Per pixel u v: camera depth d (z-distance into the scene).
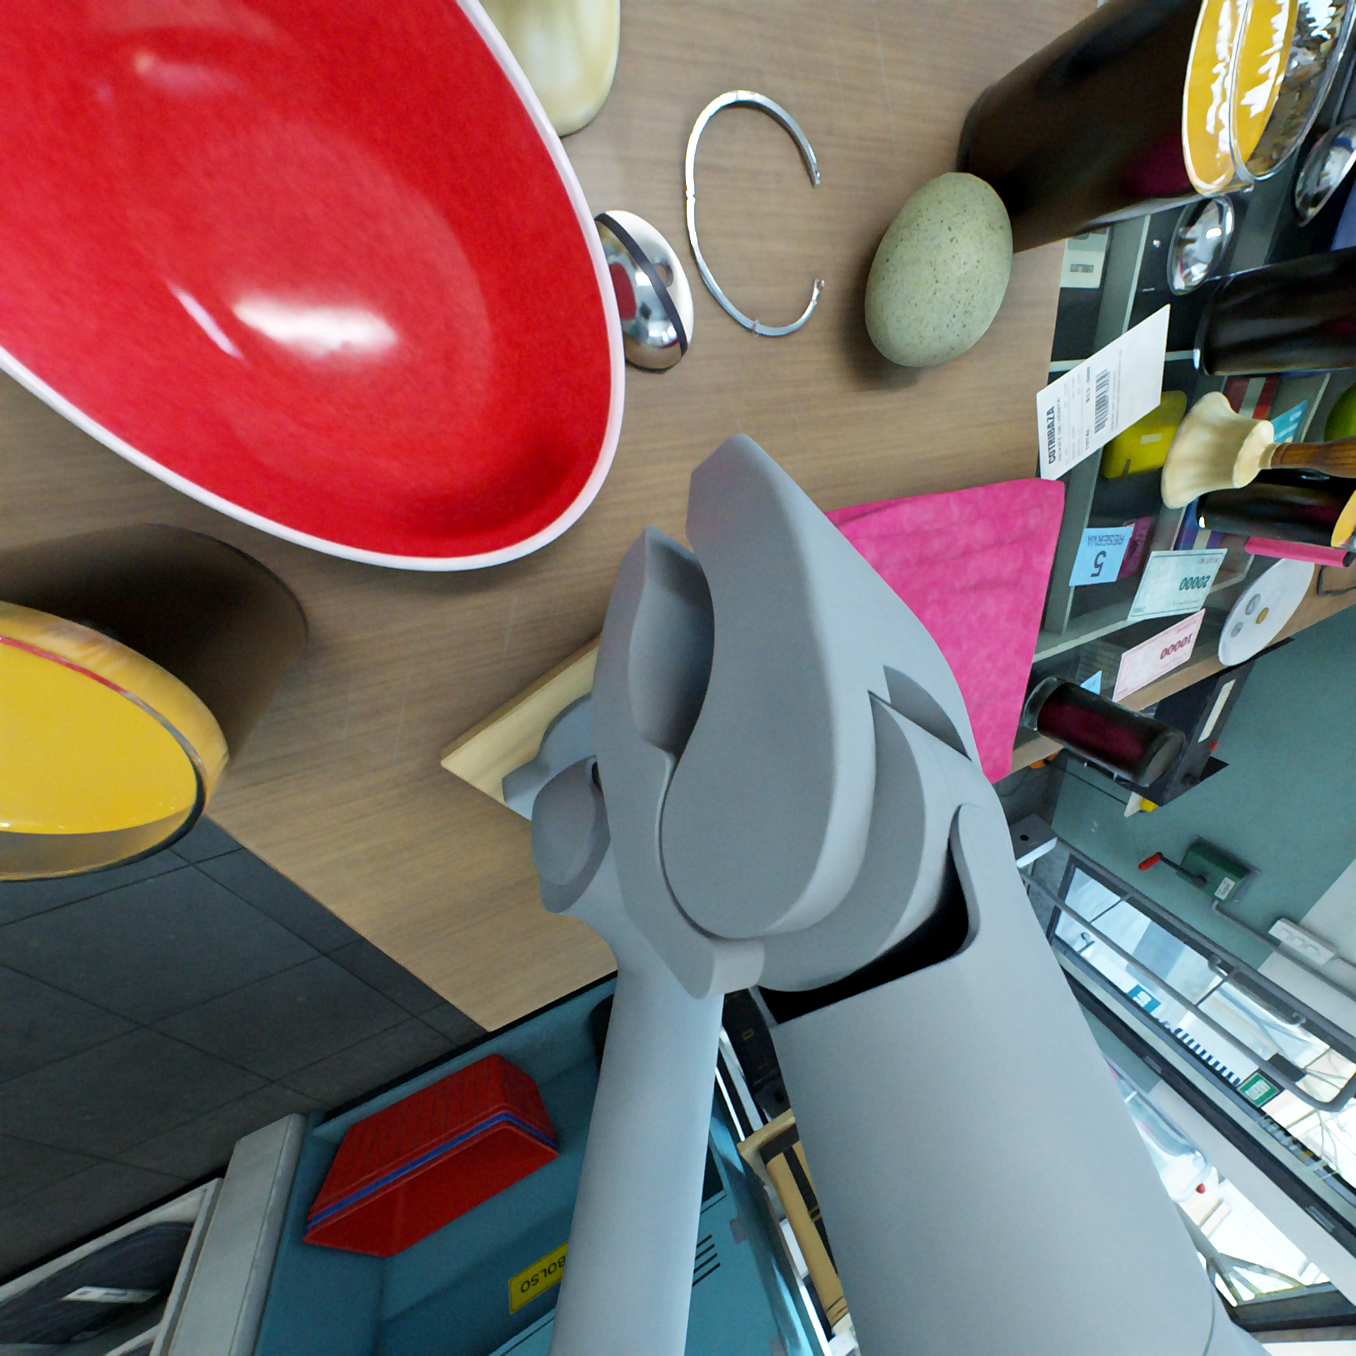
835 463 0.283
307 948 1.082
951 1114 0.075
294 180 0.146
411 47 0.128
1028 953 0.090
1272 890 1.746
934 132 0.228
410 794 0.259
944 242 0.210
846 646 0.087
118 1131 1.078
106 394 0.127
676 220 0.200
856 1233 0.079
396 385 0.176
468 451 0.186
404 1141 1.237
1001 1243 0.070
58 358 0.121
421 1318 1.194
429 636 0.229
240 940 1.008
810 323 0.242
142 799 0.127
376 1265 1.256
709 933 0.092
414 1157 1.198
